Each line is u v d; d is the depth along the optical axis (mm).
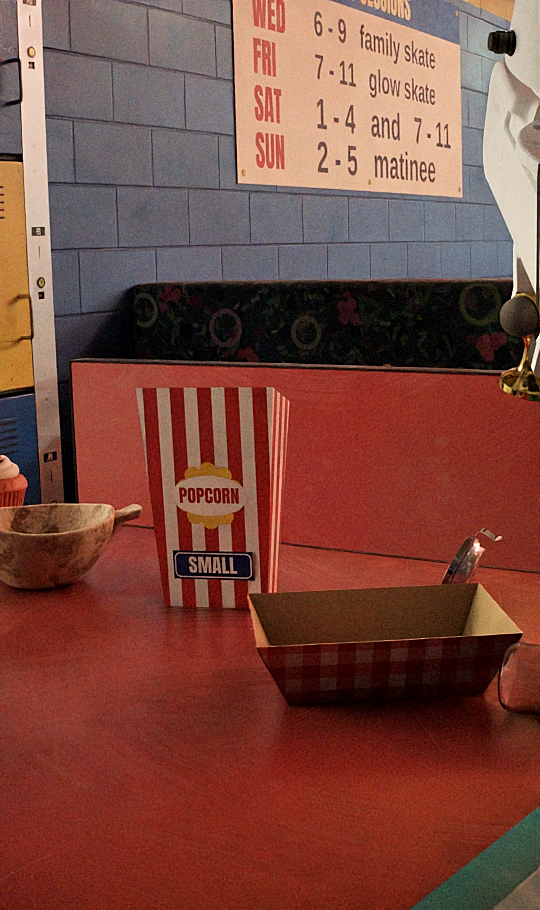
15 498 1154
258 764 618
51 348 2999
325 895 487
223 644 811
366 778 598
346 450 1443
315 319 3643
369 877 500
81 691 729
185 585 896
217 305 3815
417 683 699
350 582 953
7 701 714
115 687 734
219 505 875
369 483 1434
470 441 1359
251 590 887
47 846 533
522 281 617
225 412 858
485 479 1357
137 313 3981
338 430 1444
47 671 765
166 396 863
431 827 543
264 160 4635
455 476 1375
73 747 644
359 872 505
